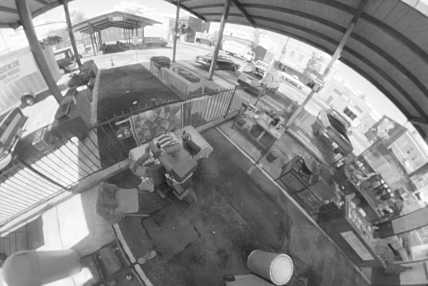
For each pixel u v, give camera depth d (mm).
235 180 2364
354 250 889
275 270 807
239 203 2020
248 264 1217
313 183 1725
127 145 1877
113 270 725
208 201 1953
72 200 1196
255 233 1637
